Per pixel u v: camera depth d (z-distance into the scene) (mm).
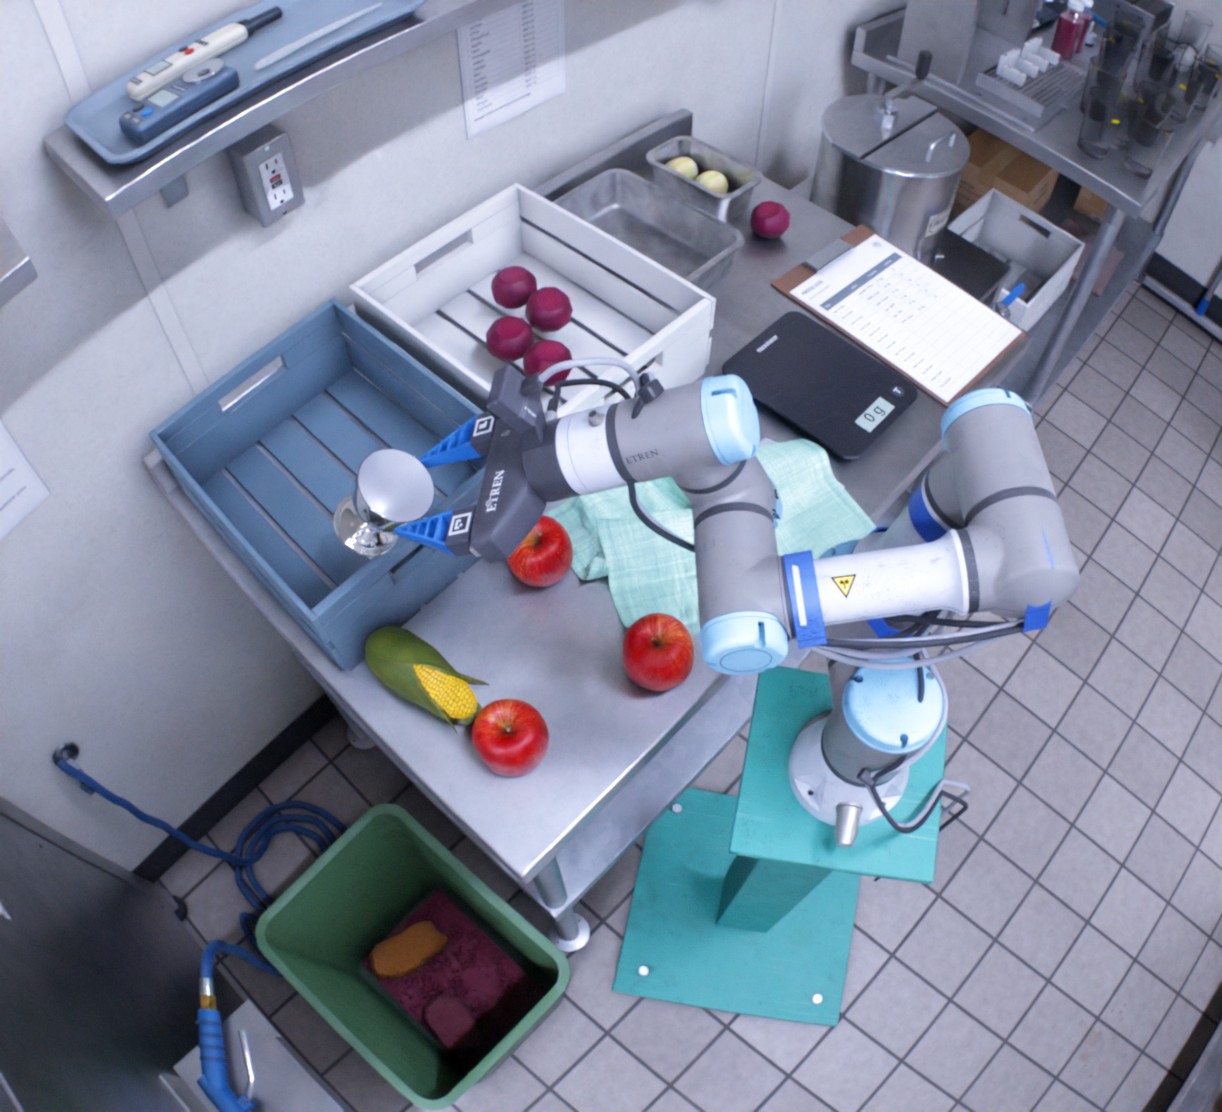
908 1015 1594
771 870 1208
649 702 963
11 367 816
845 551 876
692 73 1441
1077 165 1535
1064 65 1699
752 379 1171
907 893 1723
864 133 1469
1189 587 2103
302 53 709
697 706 978
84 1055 705
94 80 681
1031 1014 1582
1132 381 2463
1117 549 2154
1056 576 598
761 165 1819
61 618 1099
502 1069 1531
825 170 1539
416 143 1108
